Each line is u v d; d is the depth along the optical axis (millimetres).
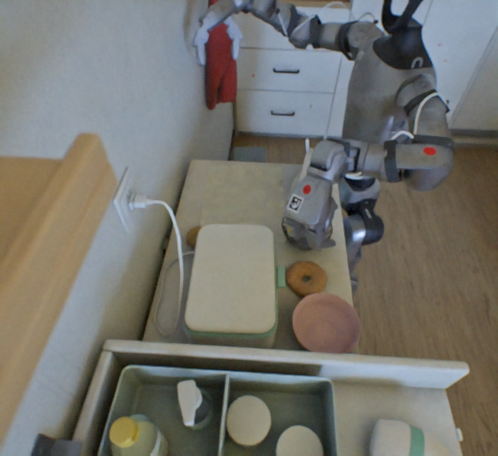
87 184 170
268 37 1897
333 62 1980
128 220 625
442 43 1870
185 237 860
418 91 680
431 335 1560
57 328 439
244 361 523
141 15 655
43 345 142
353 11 1778
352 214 1079
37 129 381
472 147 2395
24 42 353
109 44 535
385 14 732
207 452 509
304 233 696
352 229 1020
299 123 2295
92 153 173
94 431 473
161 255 869
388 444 478
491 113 2221
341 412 549
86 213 171
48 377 426
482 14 1756
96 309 541
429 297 1678
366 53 813
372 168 621
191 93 1096
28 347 133
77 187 161
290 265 814
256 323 613
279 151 2342
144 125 703
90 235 176
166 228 900
